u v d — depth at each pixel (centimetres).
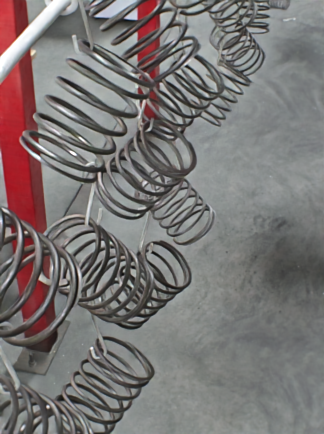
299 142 341.2
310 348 246.6
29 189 205.4
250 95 373.2
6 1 175.1
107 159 328.7
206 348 246.2
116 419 94.4
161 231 291.7
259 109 363.0
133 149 100.6
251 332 251.8
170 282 269.9
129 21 437.4
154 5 305.6
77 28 429.4
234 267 276.5
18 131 195.3
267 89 378.1
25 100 191.1
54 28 429.1
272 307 260.9
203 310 259.5
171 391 232.4
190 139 341.8
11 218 54.4
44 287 227.4
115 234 289.9
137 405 228.1
